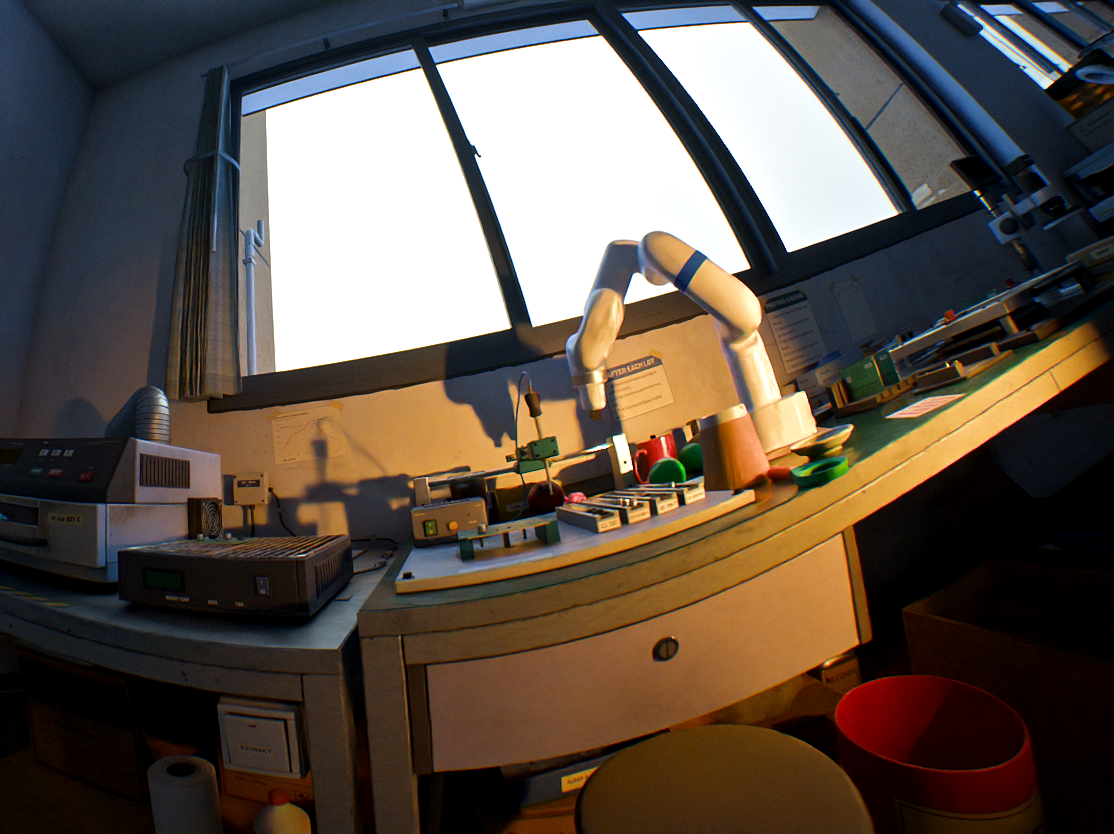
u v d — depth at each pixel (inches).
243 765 10.86
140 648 14.30
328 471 45.05
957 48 27.63
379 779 9.55
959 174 15.57
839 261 33.07
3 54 69.37
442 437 43.19
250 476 45.46
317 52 78.81
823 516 8.37
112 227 73.38
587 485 36.07
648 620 9.93
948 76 28.03
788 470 11.64
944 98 29.95
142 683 30.51
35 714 22.13
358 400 47.79
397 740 10.31
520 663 10.82
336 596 21.06
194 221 62.70
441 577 14.88
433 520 23.84
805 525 8.62
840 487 8.43
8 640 42.75
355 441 45.76
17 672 40.47
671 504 14.63
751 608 8.35
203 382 49.93
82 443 27.86
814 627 6.69
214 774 15.93
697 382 36.07
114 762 19.60
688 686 7.95
